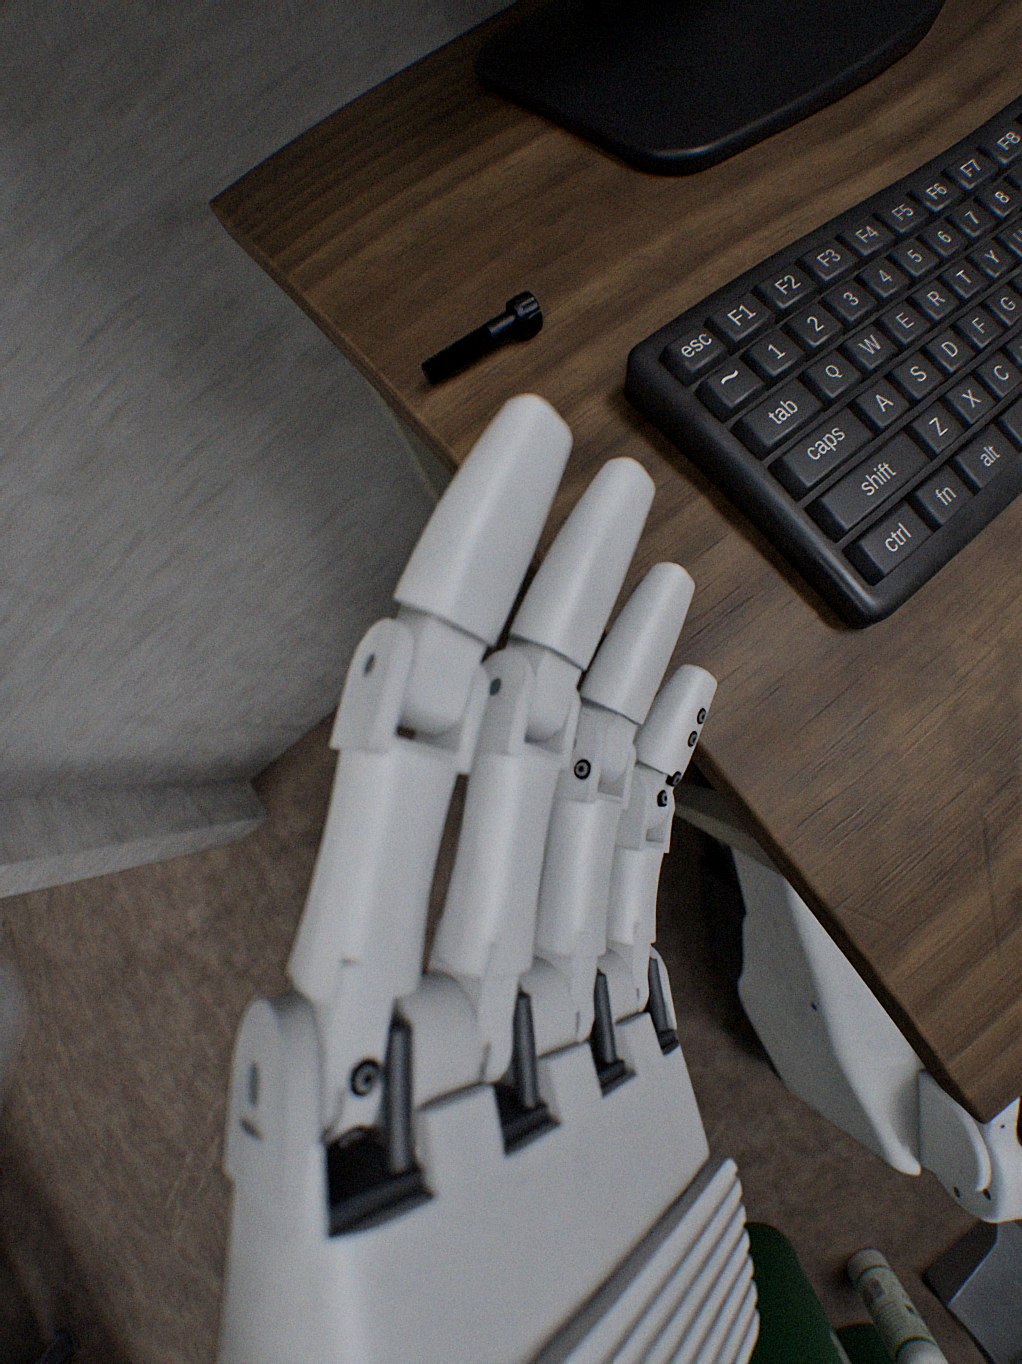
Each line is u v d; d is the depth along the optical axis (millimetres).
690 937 823
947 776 134
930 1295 665
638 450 161
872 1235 699
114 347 252
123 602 419
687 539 155
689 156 164
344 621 726
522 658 62
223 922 958
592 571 61
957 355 126
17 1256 947
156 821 697
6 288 189
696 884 832
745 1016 720
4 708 404
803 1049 528
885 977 130
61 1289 918
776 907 512
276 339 321
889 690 139
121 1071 957
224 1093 914
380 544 627
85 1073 972
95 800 619
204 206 221
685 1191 55
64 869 553
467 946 54
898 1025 142
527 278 177
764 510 140
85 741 529
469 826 60
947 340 127
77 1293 910
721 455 140
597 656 78
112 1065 962
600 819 72
